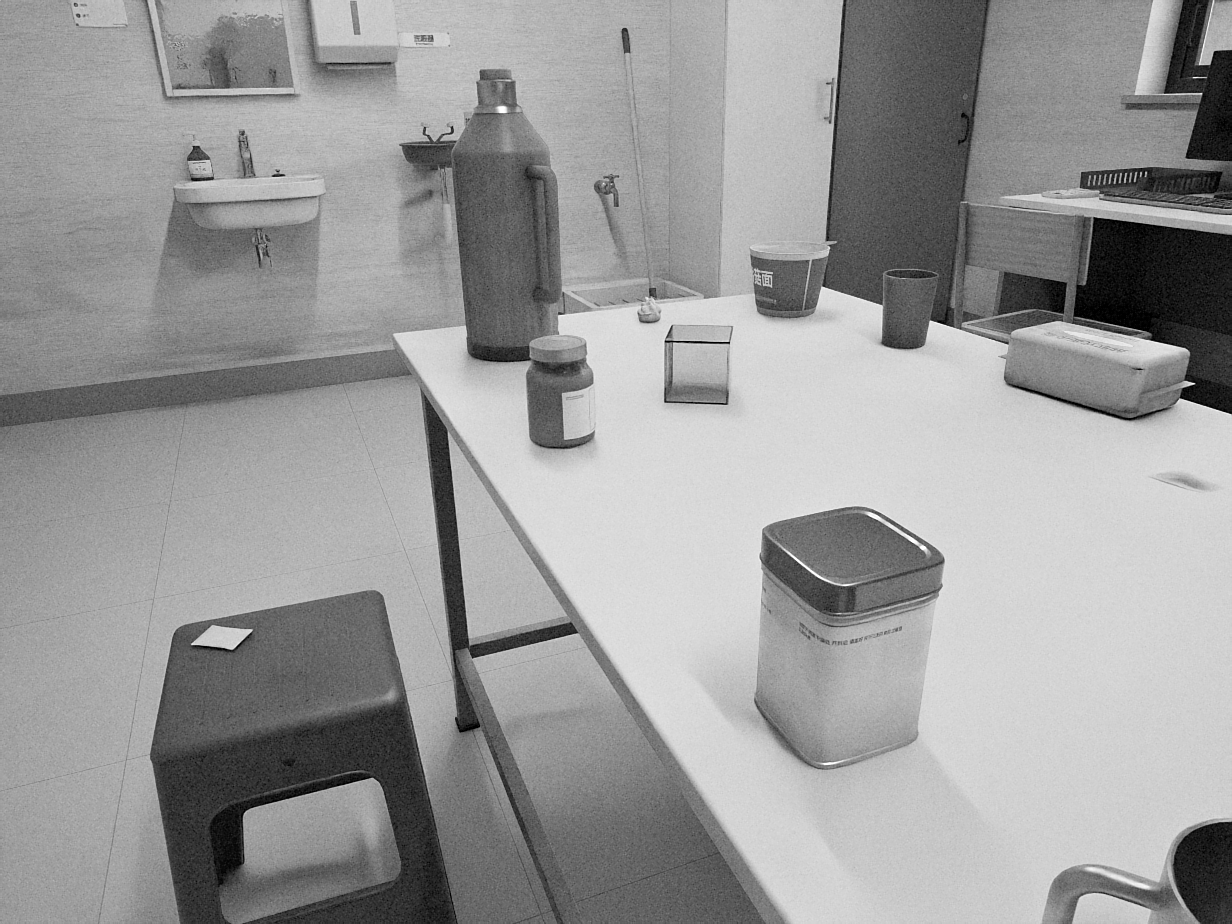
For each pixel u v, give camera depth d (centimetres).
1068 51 336.9
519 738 161.2
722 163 341.9
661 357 122.3
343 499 259.8
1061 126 345.2
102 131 305.0
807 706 46.7
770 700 50.6
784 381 110.9
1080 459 85.8
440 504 145.2
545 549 71.2
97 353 329.2
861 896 39.9
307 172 333.4
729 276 359.6
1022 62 357.3
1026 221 225.6
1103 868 32.1
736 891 129.3
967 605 62.1
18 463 292.0
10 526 248.0
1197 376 310.3
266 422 324.1
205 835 96.9
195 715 98.0
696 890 129.6
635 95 368.9
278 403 344.3
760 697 51.8
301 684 102.8
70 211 309.9
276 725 96.4
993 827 43.4
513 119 112.7
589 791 148.5
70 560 228.5
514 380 113.9
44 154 301.3
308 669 105.5
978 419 96.7
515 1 338.7
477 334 122.0
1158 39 310.0
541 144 114.7
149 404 341.9
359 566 222.2
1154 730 49.7
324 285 350.3
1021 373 104.9
